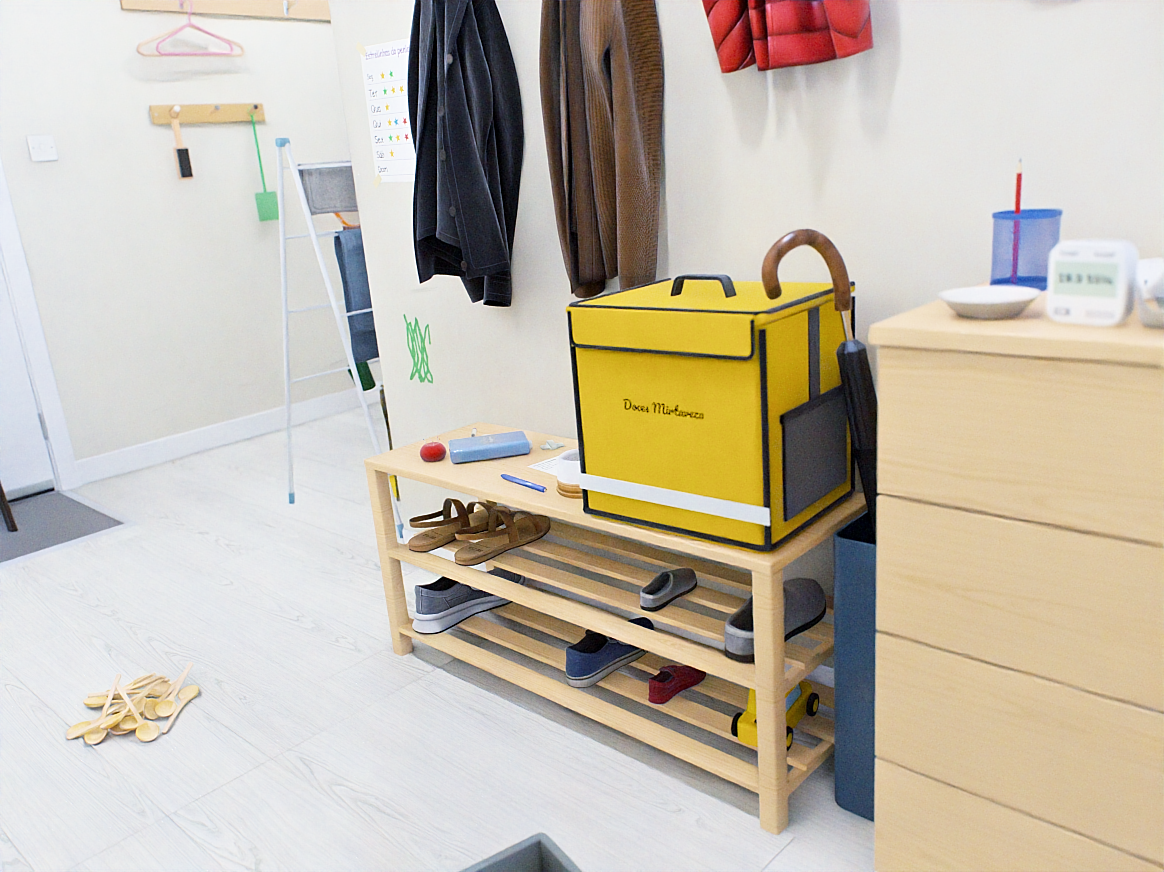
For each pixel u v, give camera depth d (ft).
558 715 5.899
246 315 12.819
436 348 7.388
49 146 10.770
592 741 5.606
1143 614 3.140
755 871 4.494
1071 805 3.490
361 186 7.496
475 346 7.058
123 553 9.214
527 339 6.650
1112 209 3.977
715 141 5.196
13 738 6.153
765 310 4.056
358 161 7.437
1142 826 3.330
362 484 10.695
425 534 6.620
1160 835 3.295
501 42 5.946
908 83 4.410
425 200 6.101
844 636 4.560
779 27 4.397
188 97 11.859
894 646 3.828
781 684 4.522
